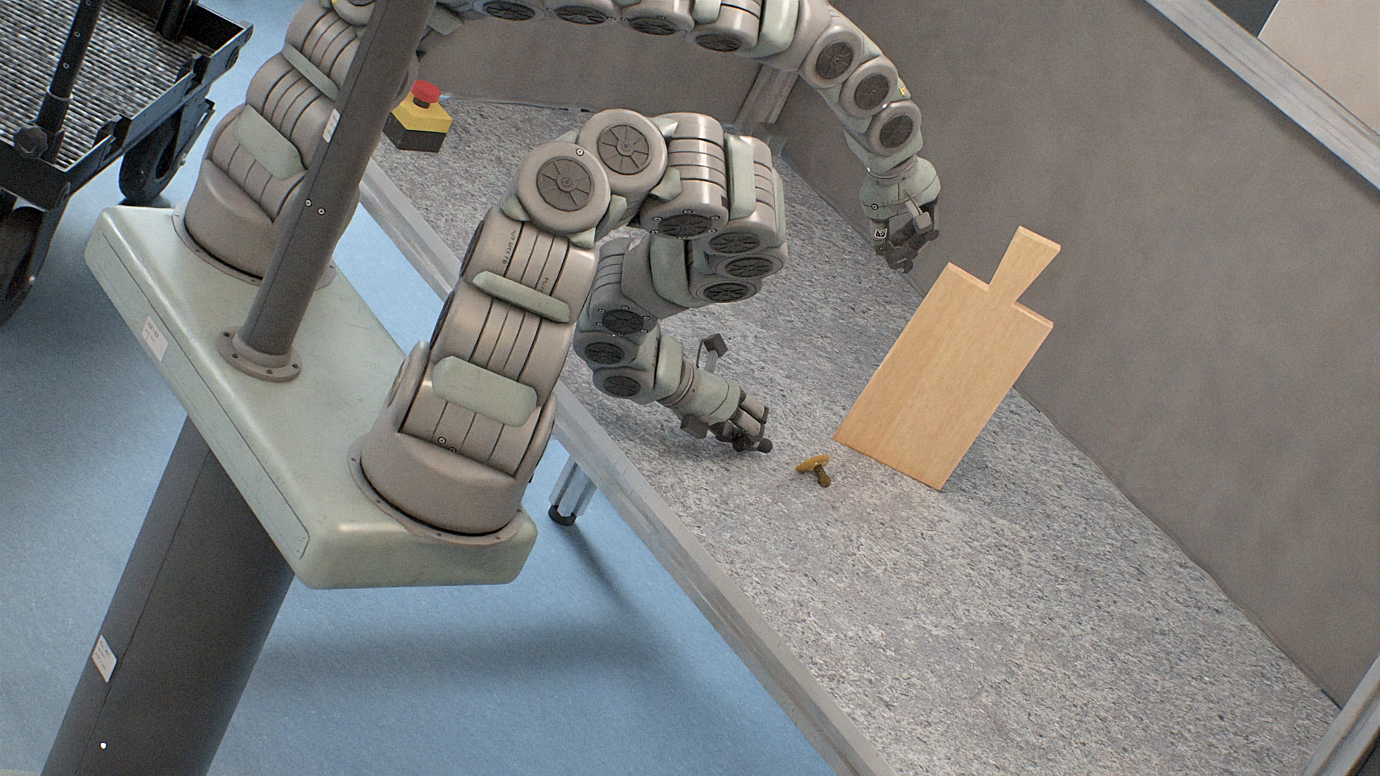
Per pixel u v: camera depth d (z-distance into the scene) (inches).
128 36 183.17
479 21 149.26
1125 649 131.02
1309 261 137.01
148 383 170.21
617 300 117.66
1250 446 139.60
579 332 120.85
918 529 132.26
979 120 153.55
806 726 117.80
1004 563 133.12
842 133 161.04
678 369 124.86
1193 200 142.19
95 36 181.07
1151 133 144.43
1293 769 128.16
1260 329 139.14
